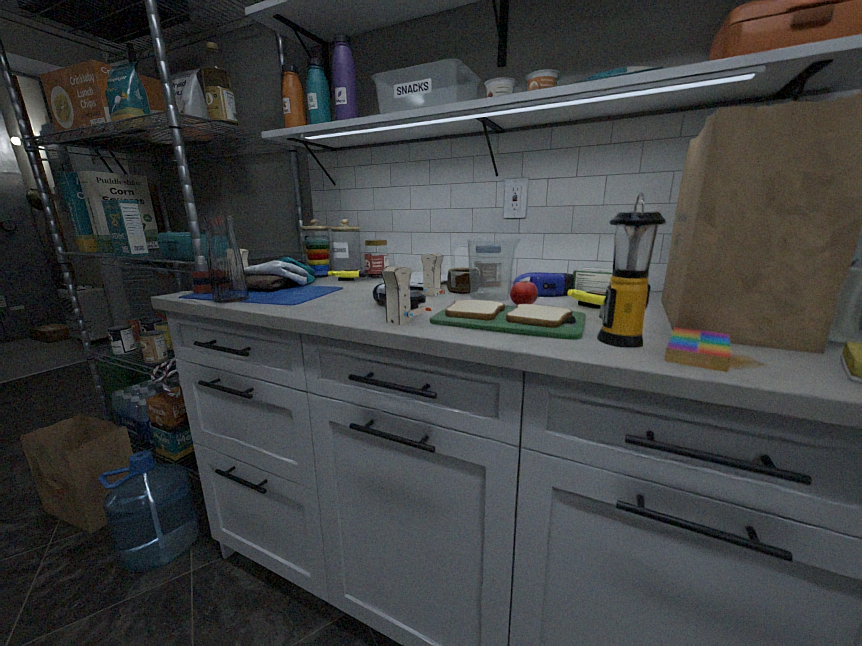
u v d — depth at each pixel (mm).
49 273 3772
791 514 487
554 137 1024
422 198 1242
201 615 1100
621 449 567
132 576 1224
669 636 612
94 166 2849
